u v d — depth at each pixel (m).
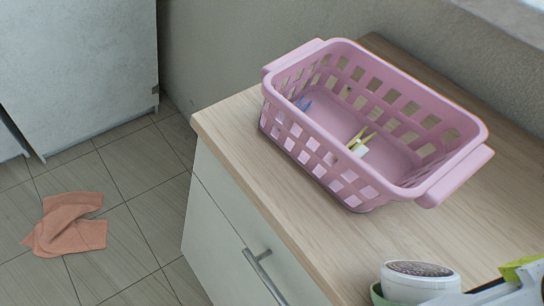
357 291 0.307
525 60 0.378
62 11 0.858
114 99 1.240
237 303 0.702
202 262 0.842
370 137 0.384
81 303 1.059
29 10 0.813
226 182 0.452
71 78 1.053
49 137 1.223
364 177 0.292
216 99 1.113
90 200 1.244
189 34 1.080
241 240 0.502
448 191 0.275
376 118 0.420
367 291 0.306
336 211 0.351
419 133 0.362
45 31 0.879
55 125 1.188
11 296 1.079
